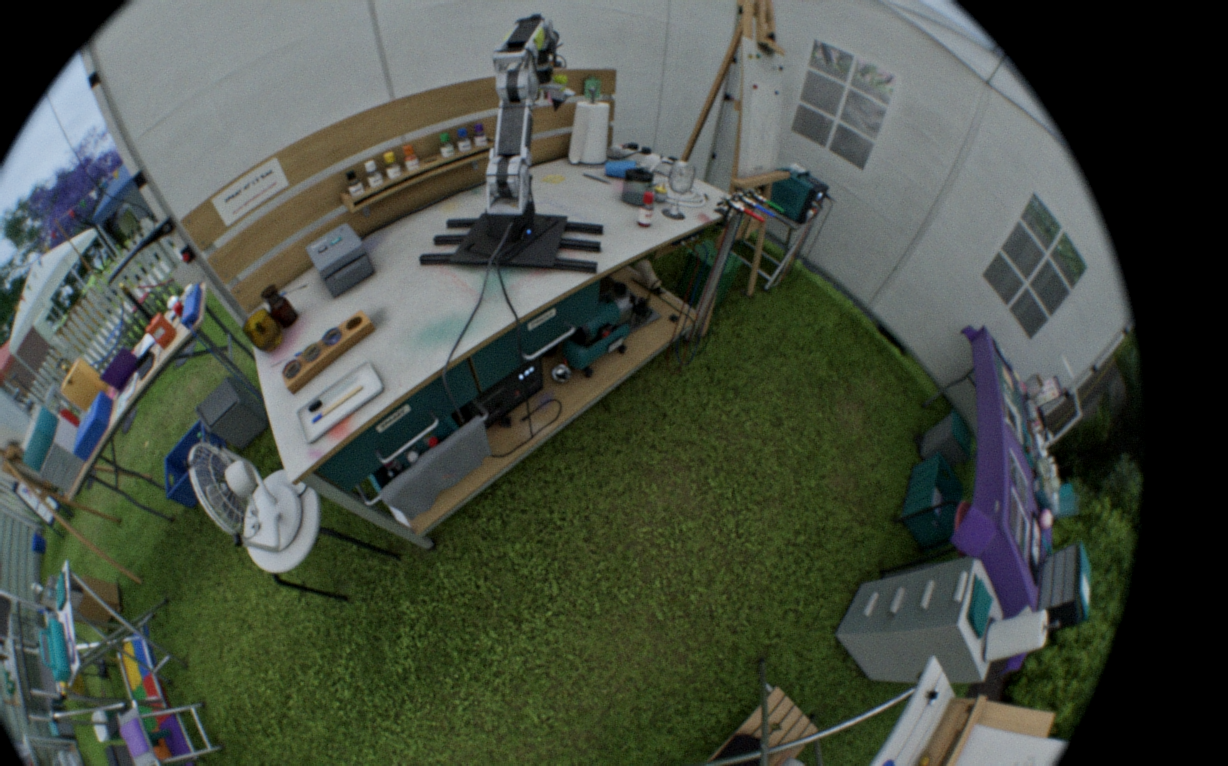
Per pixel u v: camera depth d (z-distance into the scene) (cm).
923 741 20.1
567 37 70.6
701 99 126.9
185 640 94.3
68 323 110.1
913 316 127.0
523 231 68.7
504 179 55.8
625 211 79.9
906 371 146.0
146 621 86.0
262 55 28.1
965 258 71.4
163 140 25.9
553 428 114.7
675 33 80.0
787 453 127.8
